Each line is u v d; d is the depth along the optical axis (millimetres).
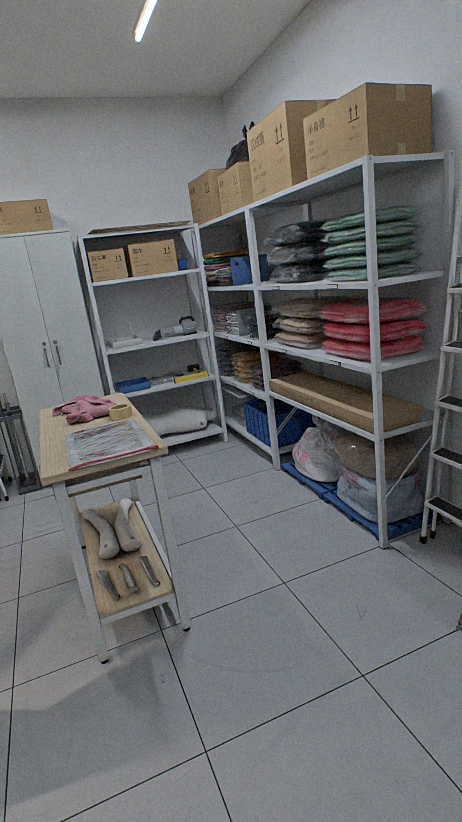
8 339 3325
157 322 4135
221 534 2714
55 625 2159
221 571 2383
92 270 3475
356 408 2412
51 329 3413
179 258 4081
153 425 3960
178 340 3777
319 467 3051
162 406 4324
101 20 2550
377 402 2161
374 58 2309
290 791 1358
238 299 4363
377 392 2148
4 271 3222
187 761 1483
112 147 3698
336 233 2290
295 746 1481
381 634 1864
